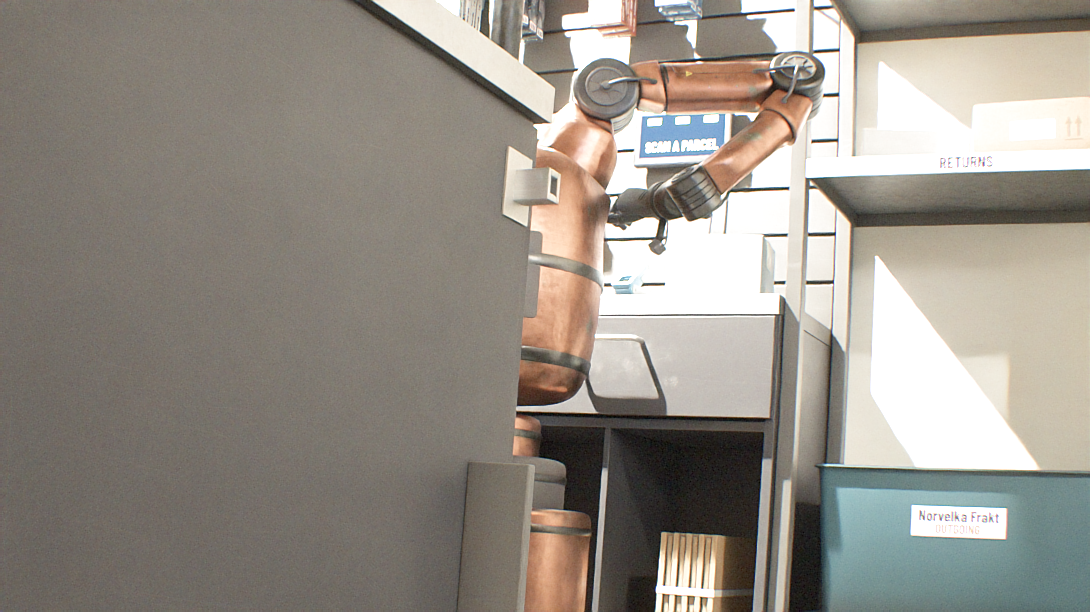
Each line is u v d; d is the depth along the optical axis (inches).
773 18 112.74
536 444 82.76
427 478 47.55
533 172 53.07
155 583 34.81
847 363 104.84
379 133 44.81
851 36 108.70
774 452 91.38
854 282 106.69
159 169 35.11
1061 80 102.06
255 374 38.87
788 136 85.87
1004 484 85.23
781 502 90.54
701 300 94.45
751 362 91.99
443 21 47.48
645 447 102.70
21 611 30.44
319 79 41.69
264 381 39.25
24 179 30.74
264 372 39.25
